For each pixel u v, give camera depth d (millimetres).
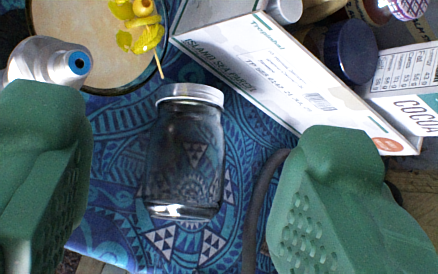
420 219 891
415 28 666
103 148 559
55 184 87
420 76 572
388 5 600
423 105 585
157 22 415
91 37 396
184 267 621
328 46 577
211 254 648
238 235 676
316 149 106
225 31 550
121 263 573
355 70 585
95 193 552
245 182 685
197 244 634
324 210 96
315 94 610
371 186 105
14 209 79
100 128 557
